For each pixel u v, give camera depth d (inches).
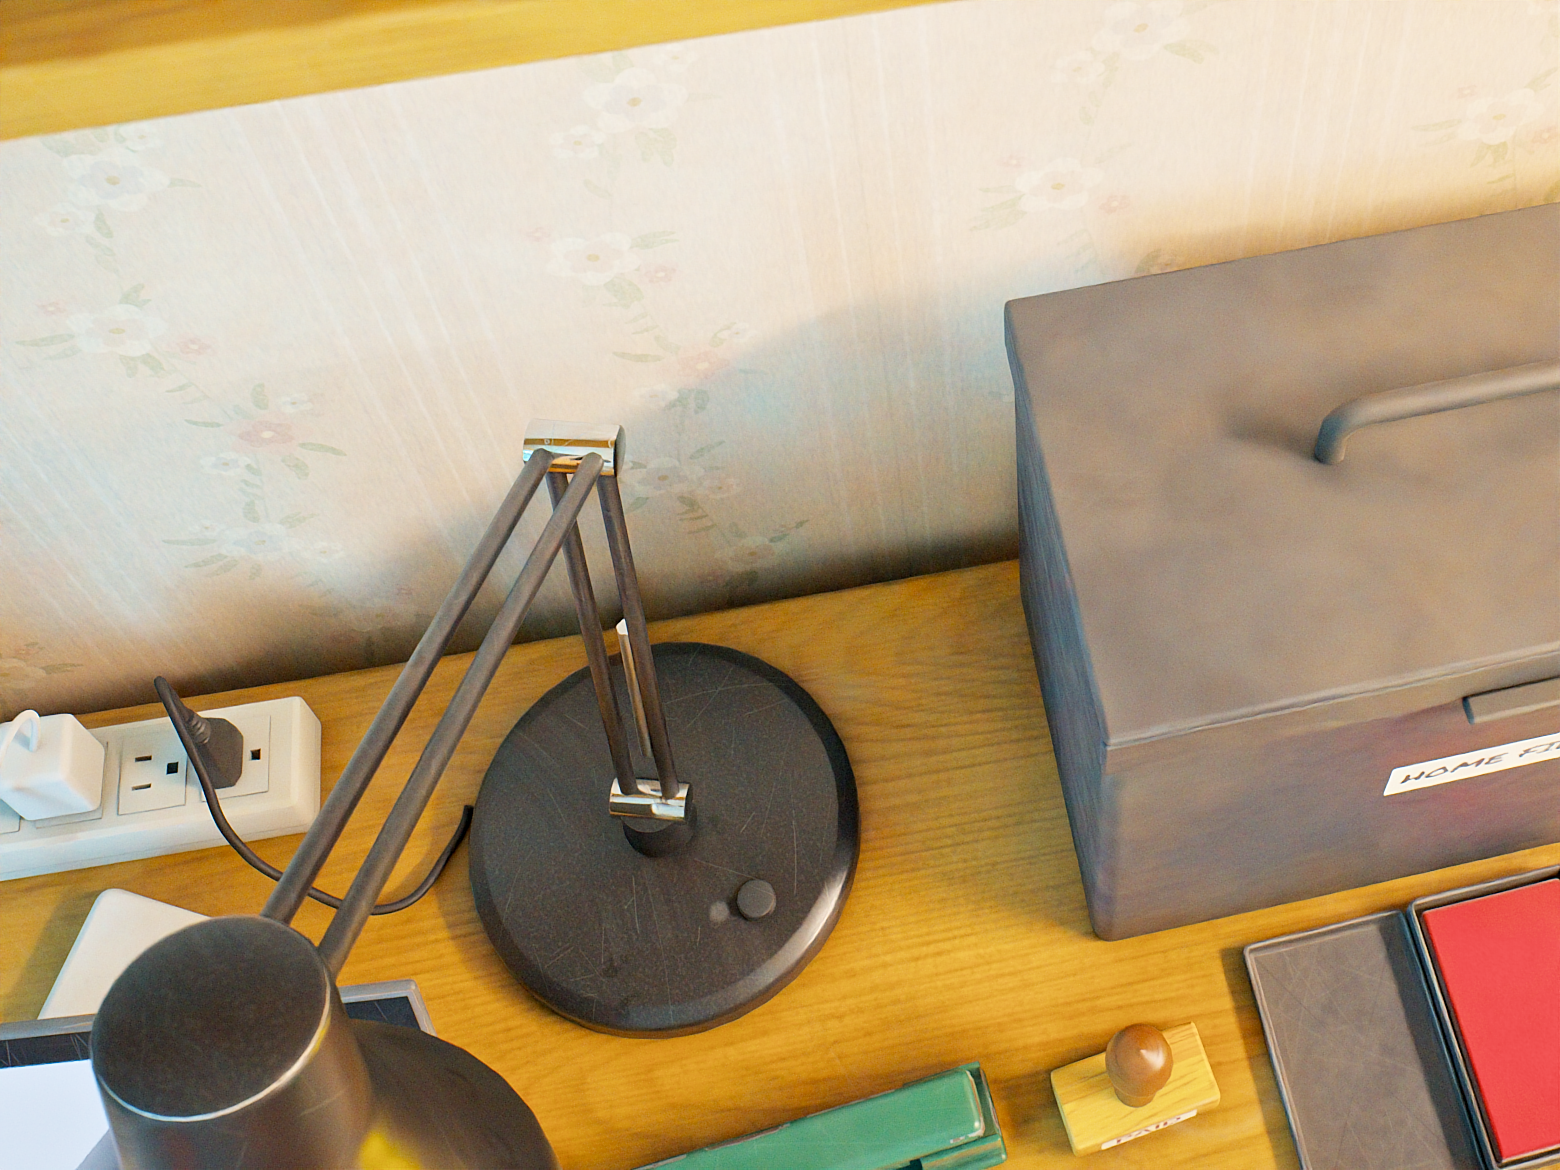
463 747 36.03
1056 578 30.01
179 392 30.99
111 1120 16.56
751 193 29.82
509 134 27.75
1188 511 28.30
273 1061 16.61
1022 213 31.52
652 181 29.16
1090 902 33.47
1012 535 40.04
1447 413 29.24
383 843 20.07
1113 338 30.03
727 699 35.85
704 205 29.83
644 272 30.85
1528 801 32.53
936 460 37.10
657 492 36.11
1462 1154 31.78
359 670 36.97
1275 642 27.10
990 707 36.54
